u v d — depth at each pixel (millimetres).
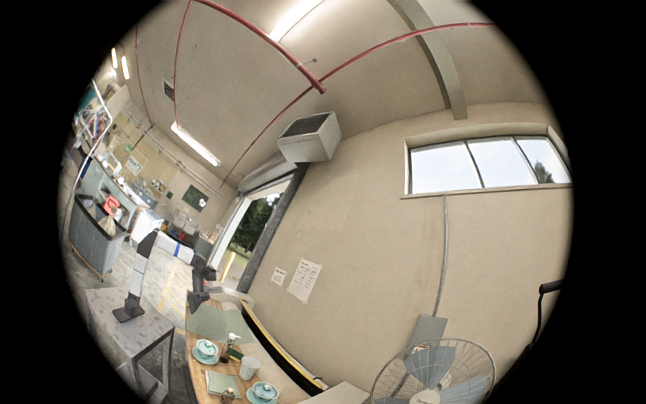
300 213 1580
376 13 375
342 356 510
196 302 399
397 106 1212
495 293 213
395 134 1254
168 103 1984
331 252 1016
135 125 2221
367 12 395
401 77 901
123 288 201
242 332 605
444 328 298
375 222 914
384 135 1369
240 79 1430
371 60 874
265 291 1218
